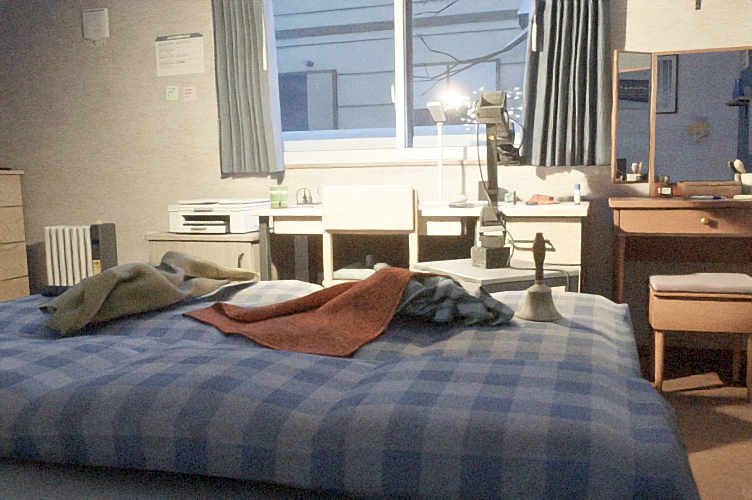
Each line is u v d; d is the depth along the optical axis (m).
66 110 3.986
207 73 3.679
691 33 2.949
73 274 3.867
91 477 0.797
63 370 0.924
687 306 2.564
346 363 0.919
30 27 3.992
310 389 0.804
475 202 2.986
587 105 3.016
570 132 3.058
